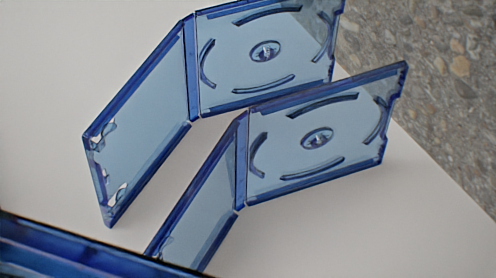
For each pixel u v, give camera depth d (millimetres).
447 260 637
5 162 688
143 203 667
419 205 659
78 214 664
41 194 674
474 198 657
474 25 550
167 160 684
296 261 640
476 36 554
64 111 709
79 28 749
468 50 569
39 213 666
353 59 698
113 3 761
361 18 656
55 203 669
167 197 669
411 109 665
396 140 686
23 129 702
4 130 702
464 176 653
